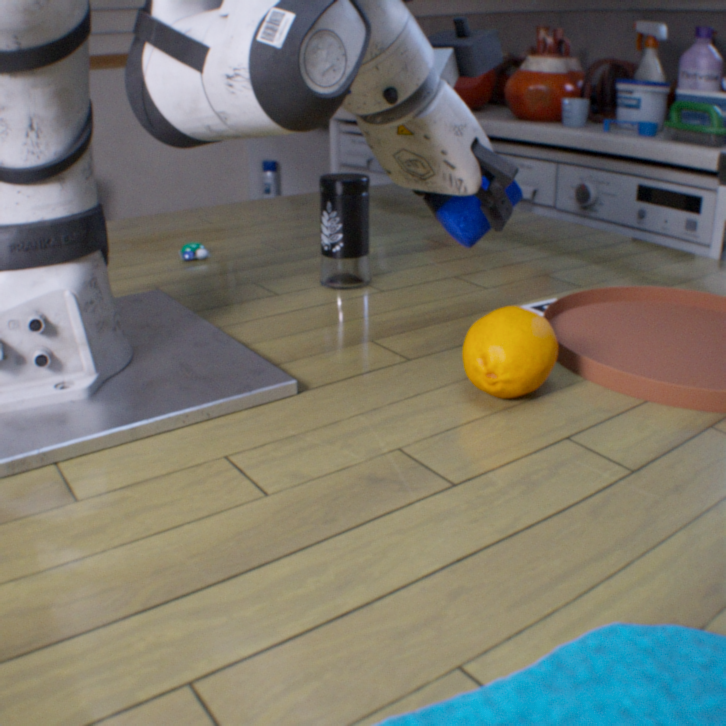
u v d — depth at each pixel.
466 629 0.360
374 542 0.430
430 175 0.641
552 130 1.440
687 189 1.255
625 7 1.896
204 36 0.460
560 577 0.397
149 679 0.325
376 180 2.019
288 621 0.366
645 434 0.550
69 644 0.343
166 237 1.173
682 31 1.766
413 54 0.538
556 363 0.682
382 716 0.308
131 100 0.516
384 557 0.417
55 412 0.554
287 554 0.419
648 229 1.345
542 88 1.511
